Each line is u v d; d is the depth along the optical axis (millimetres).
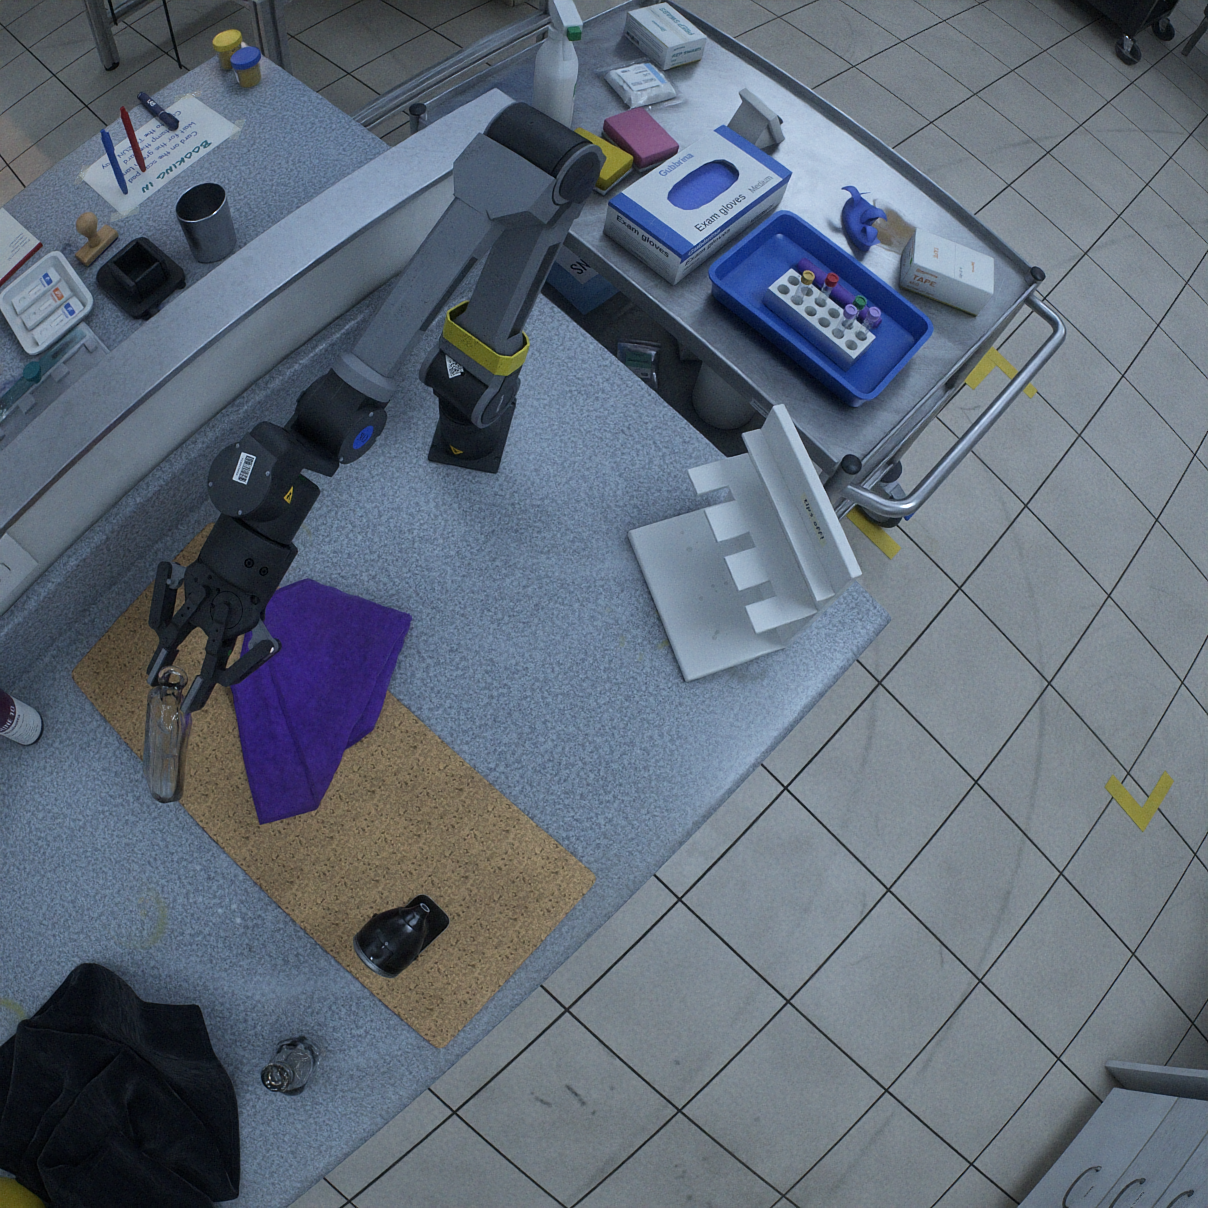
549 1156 1674
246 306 862
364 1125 866
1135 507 2215
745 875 1870
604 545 1064
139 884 909
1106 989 1861
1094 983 1863
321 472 793
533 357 1121
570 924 949
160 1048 798
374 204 908
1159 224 2562
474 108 960
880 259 1272
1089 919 1904
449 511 1057
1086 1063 1807
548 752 996
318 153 1188
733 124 1299
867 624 1069
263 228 1144
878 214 1237
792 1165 1706
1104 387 2312
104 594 985
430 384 963
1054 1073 1797
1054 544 2152
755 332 1210
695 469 950
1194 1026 1849
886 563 2086
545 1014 1757
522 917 943
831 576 869
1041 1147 1744
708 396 1471
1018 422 2237
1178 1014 1854
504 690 1009
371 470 1062
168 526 1002
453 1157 1654
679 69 1350
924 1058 1791
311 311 959
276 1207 826
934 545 2112
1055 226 2470
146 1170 785
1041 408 2260
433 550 1043
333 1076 878
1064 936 1889
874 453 1158
